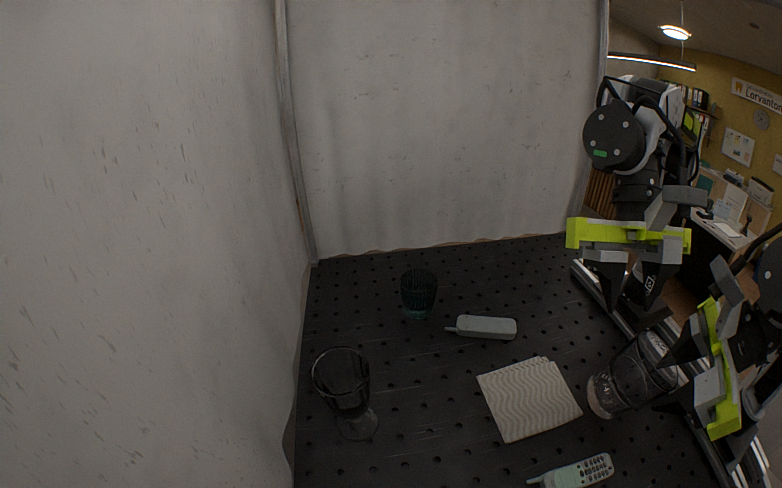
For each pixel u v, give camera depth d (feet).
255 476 0.777
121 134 0.441
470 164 2.519
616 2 6.500
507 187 2.680
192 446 0.519
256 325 1.192
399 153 2.376
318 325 2.035
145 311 0.504
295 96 1.956
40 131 0.175
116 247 0.433
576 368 1.594
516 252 2.788
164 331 0.573
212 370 0.808
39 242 0.201
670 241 0.746
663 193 0.617
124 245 0.470
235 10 0.935
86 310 0.303
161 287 0.617
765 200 4.759
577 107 2.308
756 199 5.288
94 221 0.356
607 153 0.698
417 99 2.122
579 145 2.558
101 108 0.355
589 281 2.204
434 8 1.723
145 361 0.446
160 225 0.623
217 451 0.617
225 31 0.895
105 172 0.403
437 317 2.093
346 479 1.113
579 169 2.725
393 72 1.999
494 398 1.482
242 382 1.007
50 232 0.227
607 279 0.839
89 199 0.341
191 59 0.688
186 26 0.598
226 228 1.032
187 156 0.725
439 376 1.660
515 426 1.310
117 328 0.381
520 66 2.054
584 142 0.768
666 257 0.751
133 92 0.445
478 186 2.638
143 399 0.405
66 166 0.261
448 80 2.083
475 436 1.304
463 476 1.114
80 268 0.300
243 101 1.197
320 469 1.150
